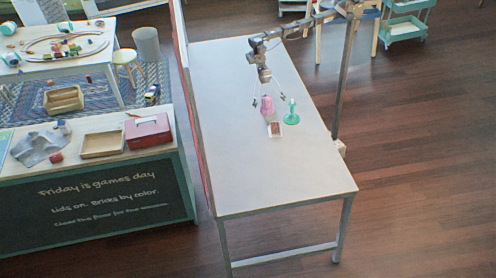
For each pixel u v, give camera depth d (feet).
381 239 8.237
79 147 7.048
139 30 13.449
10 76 10.315
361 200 8.971
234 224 8.676
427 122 10.729
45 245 8.119
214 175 6.505
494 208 8.672
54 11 13.633
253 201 6.075
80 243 8.561
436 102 11.308
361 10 7.223
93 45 11.142
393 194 9.051
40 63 10.569
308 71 12.792
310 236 8.362
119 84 12.800
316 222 8.605
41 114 11.857
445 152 9.908
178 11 4.866
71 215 7.625
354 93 11.822
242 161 6.702
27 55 10.890
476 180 9.235
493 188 9.052
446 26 14.275
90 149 6.962
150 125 6.961
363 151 10.073
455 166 9.566
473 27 14.099
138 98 12.200
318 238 8.319
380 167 9.656
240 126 7.357
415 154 9.908
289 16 15.589
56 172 6.770
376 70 12.610
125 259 8.216
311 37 14.332
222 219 6.038
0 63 10.644
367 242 8.201
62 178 6.886
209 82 8.442
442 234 8.266
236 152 6.866
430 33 14.010
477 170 9.447
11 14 16.813
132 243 8.479
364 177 9.453
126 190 7.429
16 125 11.538
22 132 7.424
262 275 7.790
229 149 6.929
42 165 6.773
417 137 10.337
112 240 8.564
